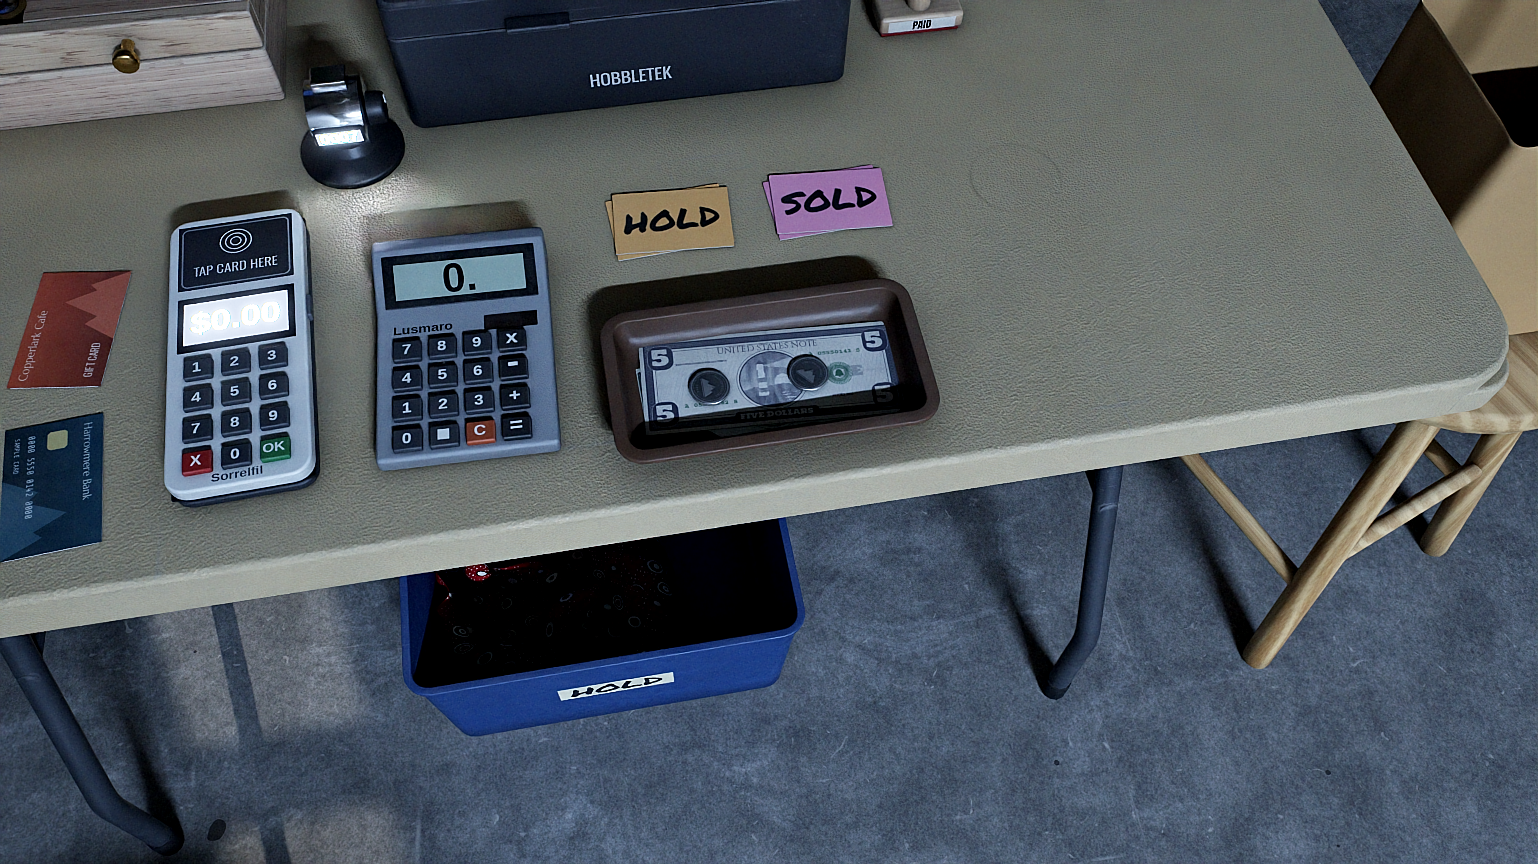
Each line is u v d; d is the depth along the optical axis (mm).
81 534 686
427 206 812
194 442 695
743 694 1416
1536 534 1548
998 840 1341
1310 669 1449
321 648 1430
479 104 832
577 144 843
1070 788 1371
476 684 1207
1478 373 767
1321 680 1443
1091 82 886
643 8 789
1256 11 929
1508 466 1597
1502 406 1068
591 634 1423
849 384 745
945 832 1343
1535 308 1072
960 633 1460
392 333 745
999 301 785
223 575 682
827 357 754
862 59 892
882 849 1333
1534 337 1107
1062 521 1539
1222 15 926
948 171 840
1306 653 1459
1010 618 1472
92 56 799
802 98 871
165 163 825
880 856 1329
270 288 750
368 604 1459
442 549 702
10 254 783
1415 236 822
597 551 1429
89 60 801
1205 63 899
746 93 872
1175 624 1474
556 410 722
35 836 1316
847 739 1392
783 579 1317
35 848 1310
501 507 702
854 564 1502
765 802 1355
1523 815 1370
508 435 707
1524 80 1052
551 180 826
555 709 1339
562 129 850
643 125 854
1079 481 1569
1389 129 871
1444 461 1422
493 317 752
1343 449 1603
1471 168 914
